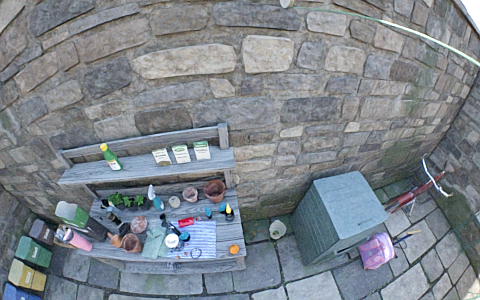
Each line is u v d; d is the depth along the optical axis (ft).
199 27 1.913
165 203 3.839
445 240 3.966
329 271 4.561
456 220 4.054
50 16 1.086
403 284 3.448
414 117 3.766
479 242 2.389
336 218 3.534
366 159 4.768
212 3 1.738
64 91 1.954
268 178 4.523
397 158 5.273
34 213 4.451
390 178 6.555
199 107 2.788
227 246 3.099
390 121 3.727
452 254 3.336
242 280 4.625
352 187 4.148
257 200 5.267
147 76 2.240
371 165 5.086
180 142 3.238
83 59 1.757
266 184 4.669
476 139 3.170
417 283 3.241
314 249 4.299
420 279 3.299
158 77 2.294
